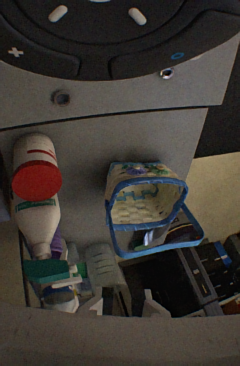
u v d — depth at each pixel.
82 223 0.786
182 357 0.128
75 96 0.475
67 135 0.554
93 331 0.146
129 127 0.587
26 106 0.458
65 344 0.133
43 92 0.449
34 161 0.455
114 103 0.510
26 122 0.481
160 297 2.605
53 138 0.549
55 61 0.056
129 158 0.654
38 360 0.121
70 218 0.753
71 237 0.822
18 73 0.410
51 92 0.454
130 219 0.670
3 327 0.138
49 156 0.489
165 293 2.679
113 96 0.498
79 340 0.138
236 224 3.293
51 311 0.161
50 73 0.062
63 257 0.463
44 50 0.052
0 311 0.151
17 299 3.044
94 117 0.544
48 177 0.477
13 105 0.448
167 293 2.679
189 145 0.683
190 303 2.601
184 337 0.144
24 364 0.116
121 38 0.050
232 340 0.139
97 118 0.547
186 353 0.131
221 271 2.874
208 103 0.574
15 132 0.510
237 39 0.471
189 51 0.057
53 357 0.125
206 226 3.027
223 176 2.400
